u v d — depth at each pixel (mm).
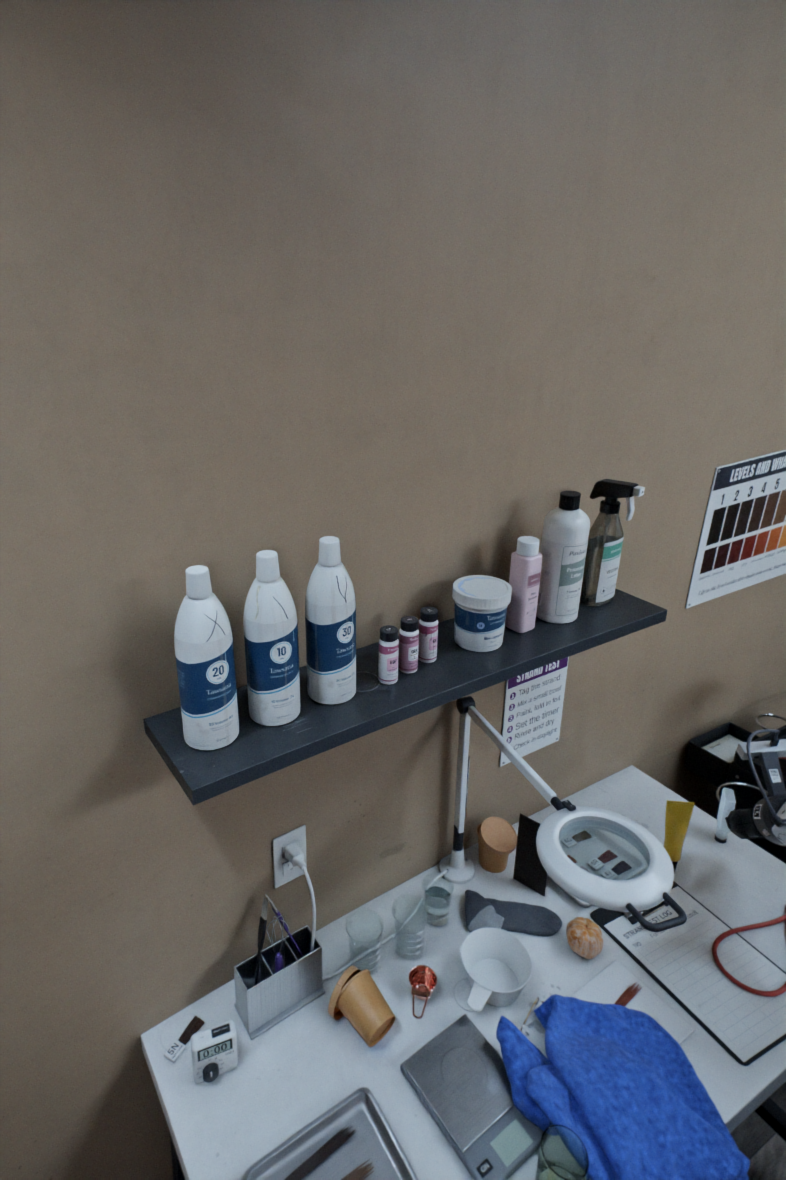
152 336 980
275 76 965
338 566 1127
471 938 1496
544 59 1165
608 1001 1444
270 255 1030
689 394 1633
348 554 1277
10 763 1079
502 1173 1199
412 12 1035
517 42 1132
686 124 1359
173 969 1386
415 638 1258
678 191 1405
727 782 2003
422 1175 1209
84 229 904
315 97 999
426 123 1093
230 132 956
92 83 868
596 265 1360
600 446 1539
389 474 1267
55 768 1118
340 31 992
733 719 2279
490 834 1683
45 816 1138
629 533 1696
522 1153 1221
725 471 1800
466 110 1121
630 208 1357
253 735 1124
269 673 1103
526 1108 1249
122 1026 1365
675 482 1720
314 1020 1407
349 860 1555
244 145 969
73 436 970
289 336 1082
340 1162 1219
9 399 919
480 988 1399
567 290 1343
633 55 1250
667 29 1269
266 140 982
